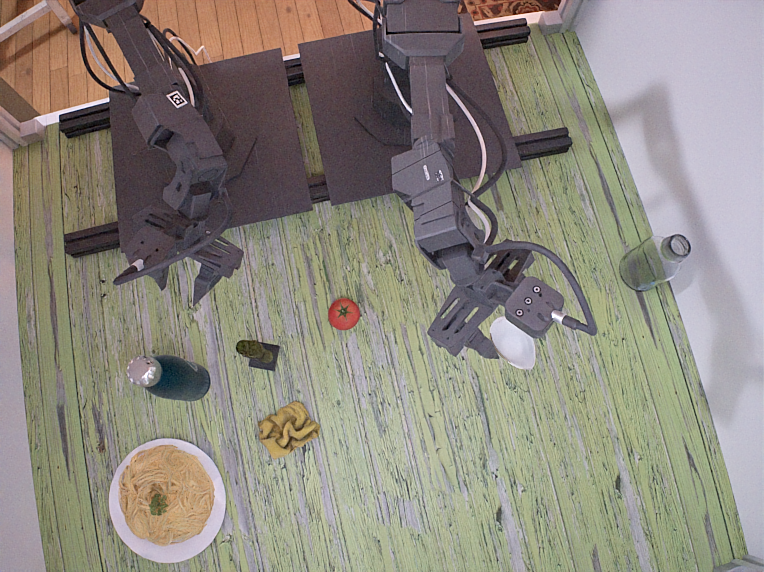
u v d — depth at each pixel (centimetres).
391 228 109.0
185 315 104.9
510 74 117.4
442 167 56.3
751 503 91.2
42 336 103.8
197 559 94.3
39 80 214.8
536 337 54.6
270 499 96.9
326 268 107.0
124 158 107.7
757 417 86.3
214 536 93.1
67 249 103.8
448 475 98.0
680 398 101.0
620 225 109.2
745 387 88.4
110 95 111.3
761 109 71.6
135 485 93.9
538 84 116.9
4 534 84.8
